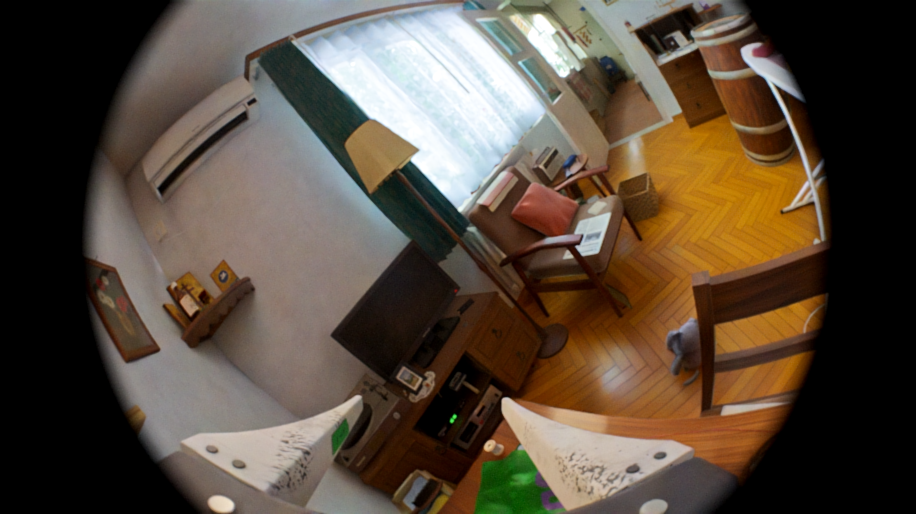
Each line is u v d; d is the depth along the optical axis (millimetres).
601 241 1247
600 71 5338
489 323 1293
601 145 2868
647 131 2564
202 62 767
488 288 1948
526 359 1377
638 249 1564
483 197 1611
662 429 257
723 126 1470
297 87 1167
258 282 1155
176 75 632
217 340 950
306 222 1363
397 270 1323
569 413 413
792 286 149
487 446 432
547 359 1477
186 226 946
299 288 1275
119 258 361
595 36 4734
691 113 1787
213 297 963
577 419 390
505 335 1325
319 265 1361
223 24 673
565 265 1375
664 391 807
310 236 1362
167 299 687
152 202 796
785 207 635
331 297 1361
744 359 259
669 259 1296
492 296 1344
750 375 477
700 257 1107
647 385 897
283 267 1248
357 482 789
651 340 1053
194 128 868
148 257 684
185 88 787
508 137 2171
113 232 362
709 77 1390
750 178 992
